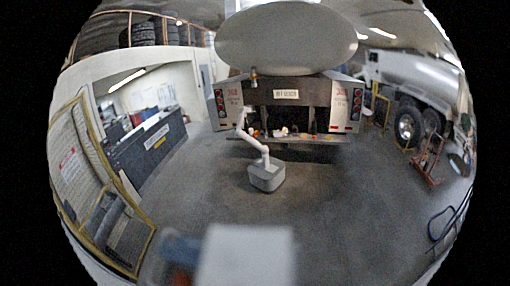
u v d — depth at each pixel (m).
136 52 1.714
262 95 2.218
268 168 2.134
